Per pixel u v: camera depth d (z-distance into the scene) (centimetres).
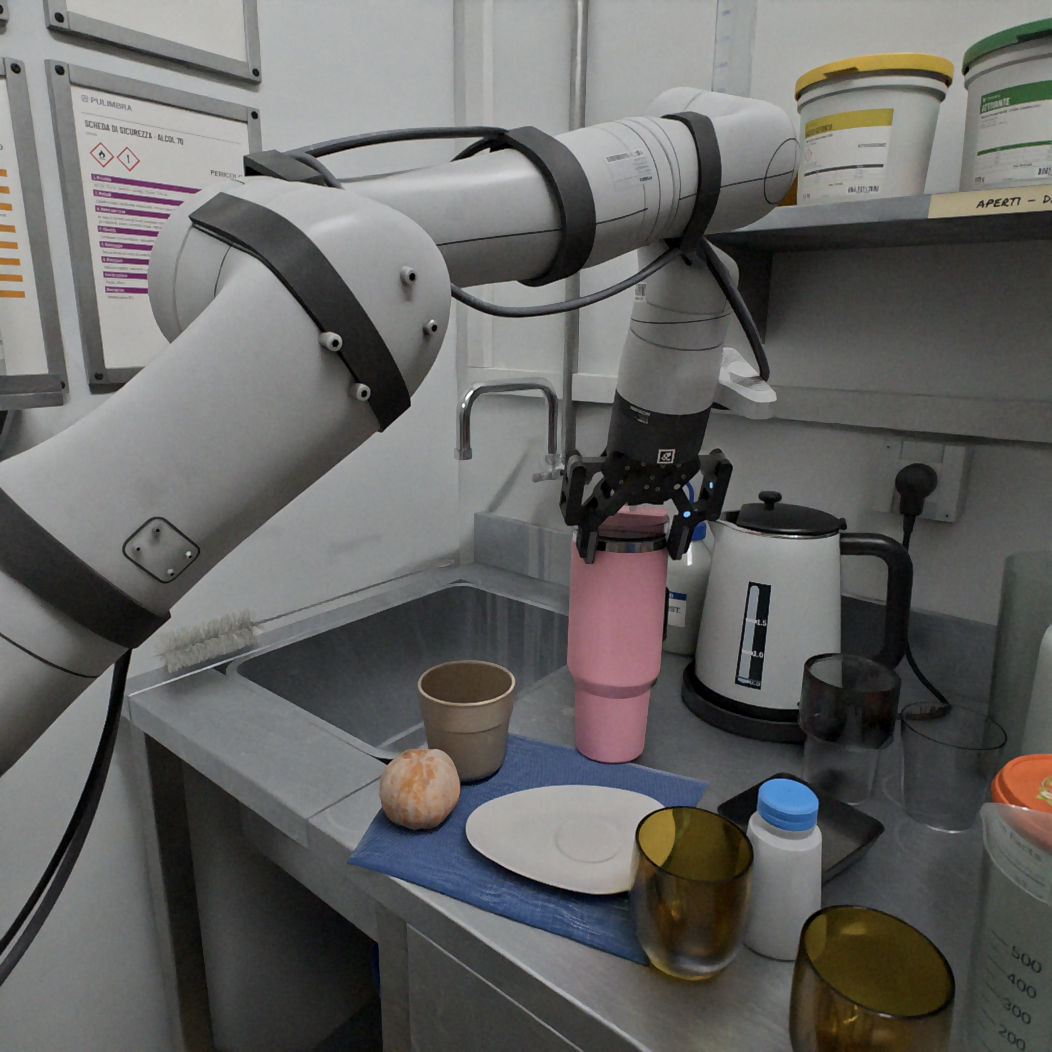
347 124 106.4
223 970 114.5
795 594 76.3
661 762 74.2
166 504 25.0
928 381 85.7
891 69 66.7
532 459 124.7
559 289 115.1
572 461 61.1
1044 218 61.3
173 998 98.5
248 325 25.1
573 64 103.5
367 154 109.8
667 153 41.2
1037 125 60.8
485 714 66.7
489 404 128.4
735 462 102.3
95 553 24.0
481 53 113.3
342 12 102.9
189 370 24.5
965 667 87.2
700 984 49.4
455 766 68.4
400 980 62.5
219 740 77.2
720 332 53.6
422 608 119.1
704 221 44.9
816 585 76.5
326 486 114.1
